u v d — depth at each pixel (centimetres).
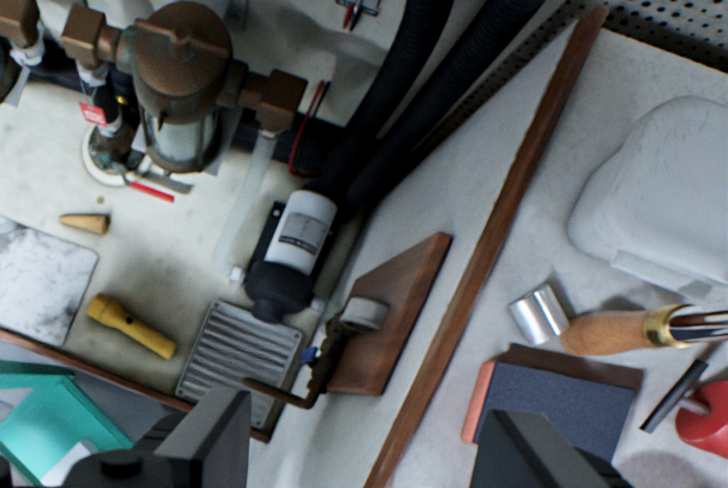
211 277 98.8
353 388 57.6
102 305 97.9
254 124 83.9
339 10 57.2
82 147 97.8
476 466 9.1
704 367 41.2
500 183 45.3
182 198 97.6
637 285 44.6
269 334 97.6
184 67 59.3
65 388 130.3
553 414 44.1
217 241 97.8
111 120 83.1
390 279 59.5
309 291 89.0
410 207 69.6
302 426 80.8
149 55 59.8
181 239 98.6
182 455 7.3
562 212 44.7
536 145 42.1
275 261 88.6
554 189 44.5
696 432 42.8
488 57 47.2
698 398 43.8
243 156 95.3
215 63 59.0
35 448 133.3
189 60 59.1
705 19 43.2
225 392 9.8
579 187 44.2
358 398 60.7
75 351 103.9
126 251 100.2
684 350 44.7
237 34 67.9
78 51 64.2
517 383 44.2
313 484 64.4
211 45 56.8
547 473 6.3
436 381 45.6
